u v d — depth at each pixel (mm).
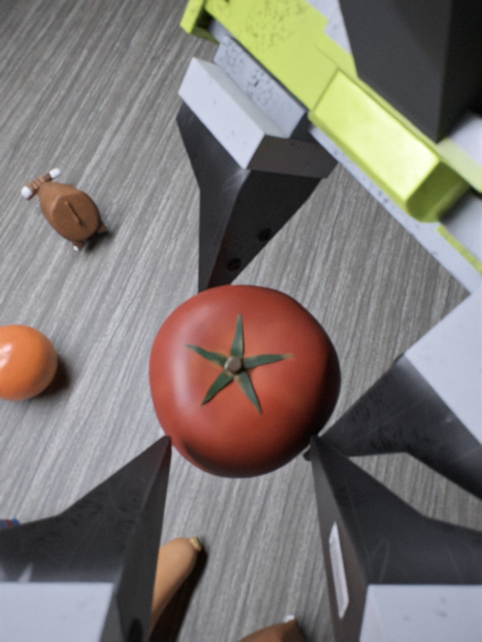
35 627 69
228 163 137
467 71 69
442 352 98
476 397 94
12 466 469
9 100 677
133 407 485
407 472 444
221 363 138
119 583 78
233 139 131
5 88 688
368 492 104
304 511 436
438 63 64
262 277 536
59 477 462
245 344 140
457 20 57
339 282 528
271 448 137
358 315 510
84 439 475
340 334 503
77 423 482
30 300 543
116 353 510
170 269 548
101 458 467
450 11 55
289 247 550
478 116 79
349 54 92
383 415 116
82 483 458
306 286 528
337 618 99
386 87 84
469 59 66
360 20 74
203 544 430
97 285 546
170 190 594
